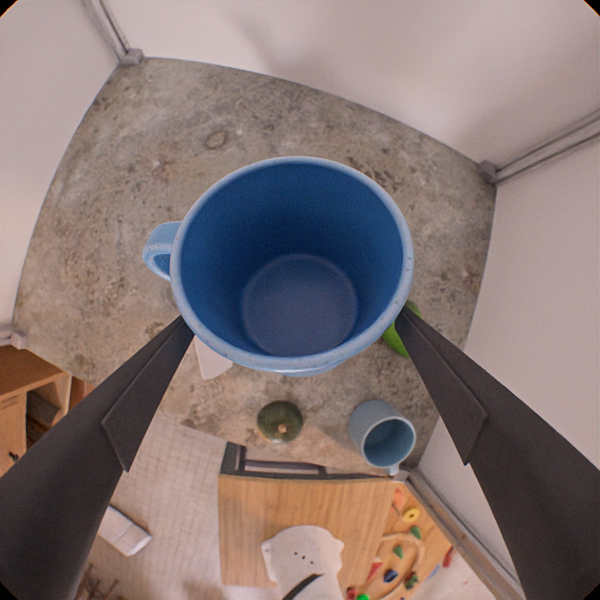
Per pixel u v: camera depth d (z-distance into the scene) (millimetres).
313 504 547
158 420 1292
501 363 404
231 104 470
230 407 473
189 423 466
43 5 169
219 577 1313
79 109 414
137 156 454
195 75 462
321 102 487
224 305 146
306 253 182
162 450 1292
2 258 362
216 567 1313
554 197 356
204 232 126
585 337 258
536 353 337
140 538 1212
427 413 509
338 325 167
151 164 457
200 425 468
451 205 513
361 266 155
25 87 253
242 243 154
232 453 639
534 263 386
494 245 505
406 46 315
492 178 506
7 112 245
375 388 498
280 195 140
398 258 110
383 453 448
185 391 466
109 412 57
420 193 506
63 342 441
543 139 355
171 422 1298
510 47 228
